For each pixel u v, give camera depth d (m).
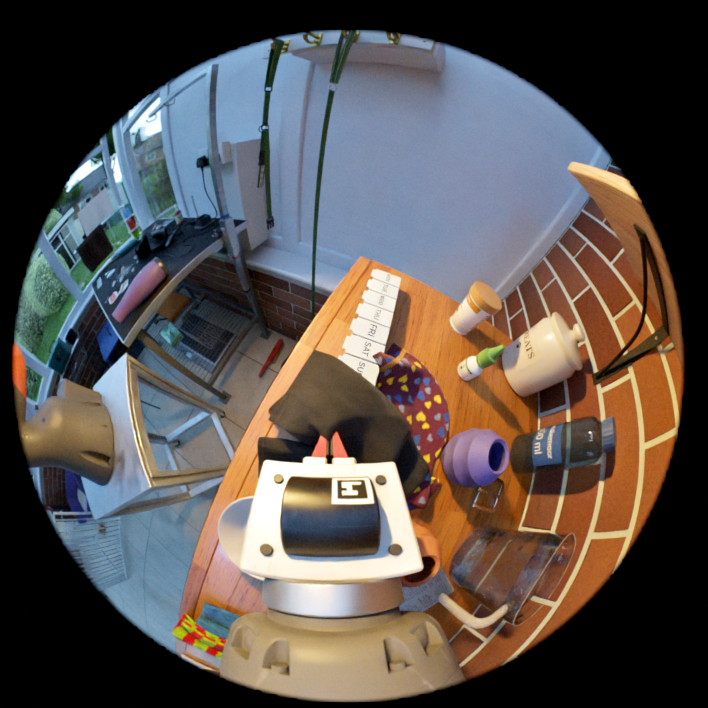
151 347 0.411
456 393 0.246
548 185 0.143
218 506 0.146
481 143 0.166
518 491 0.193
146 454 0.248
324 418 0.154
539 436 0.173
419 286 0.324
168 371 1.000
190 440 0.871
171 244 0.446
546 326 0.188
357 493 0.070
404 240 0.546
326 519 0.059
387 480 0.095
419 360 0.258
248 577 0.111
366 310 0.248
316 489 0.071
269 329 1.251
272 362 1.162
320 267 0.727
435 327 0.288
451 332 0.290
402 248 0.576
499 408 0.248
